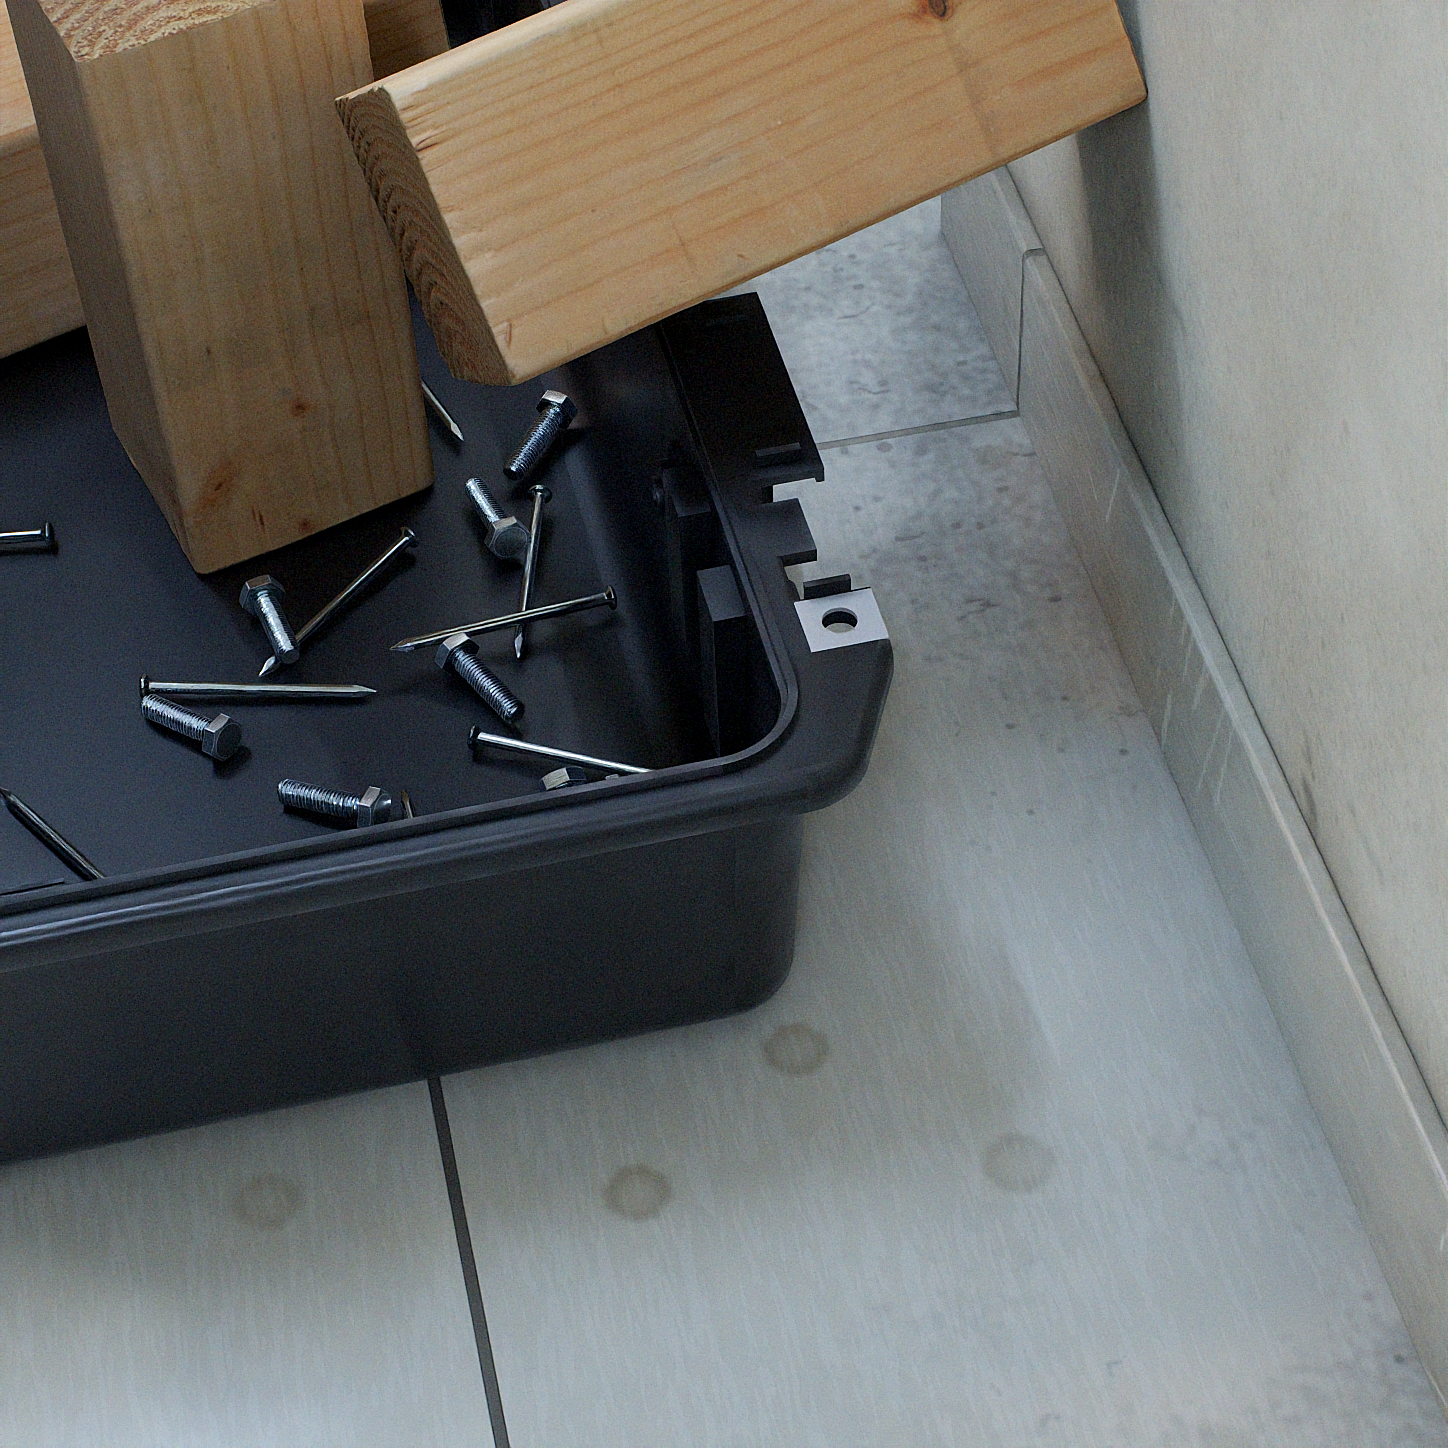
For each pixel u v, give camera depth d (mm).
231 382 1013
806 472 920
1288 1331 860
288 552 1070
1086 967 948
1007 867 976
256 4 928
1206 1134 906
